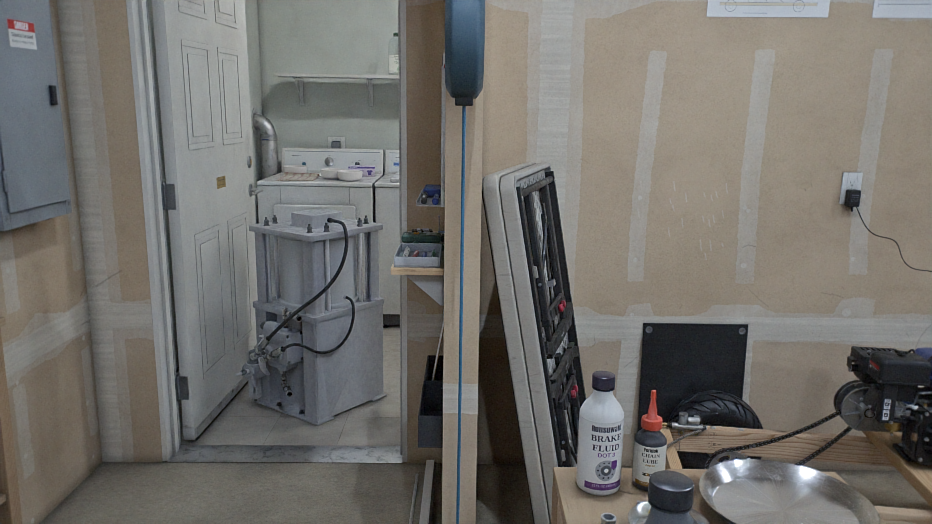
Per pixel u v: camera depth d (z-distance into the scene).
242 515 2.596
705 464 2.819
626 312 2.860
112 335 2.857
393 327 4.754
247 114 3.677
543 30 2.638
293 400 3.500
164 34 2.768
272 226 3.353
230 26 3.418
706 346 2.882
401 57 2.653
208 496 2.717
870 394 2.396
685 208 2.777
